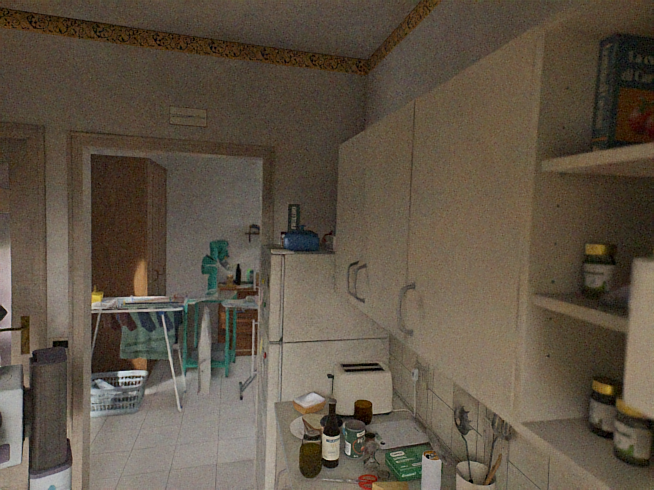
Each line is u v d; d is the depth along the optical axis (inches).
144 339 139.79
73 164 86.67
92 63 86.67
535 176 26.52
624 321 20.94
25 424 52.95
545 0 44.15
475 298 32.45
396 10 76.73
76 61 85.97
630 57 25.35
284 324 75.18
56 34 84.82
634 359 14.25
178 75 90.75
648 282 13.81
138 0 76.77
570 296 26.44
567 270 27.62
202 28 87.14
